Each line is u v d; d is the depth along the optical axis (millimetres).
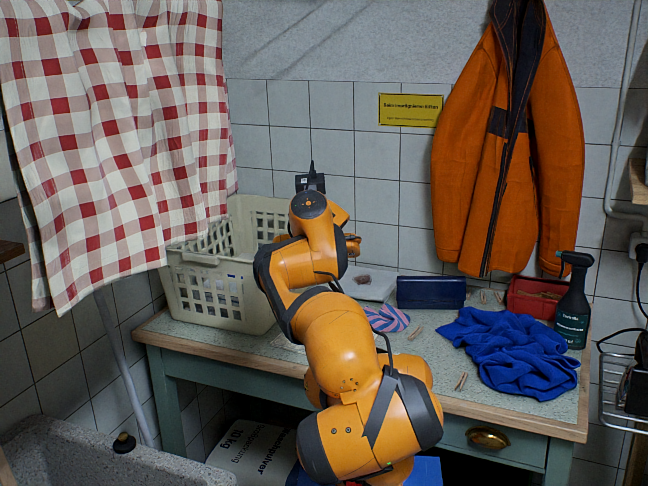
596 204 1685
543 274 1819
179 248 1930
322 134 1937
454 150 1676
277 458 2060
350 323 906
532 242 1697
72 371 1568
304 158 1995
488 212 1631
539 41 1500
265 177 2082
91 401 1647
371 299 1805
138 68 771
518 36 1593
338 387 862
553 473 1367
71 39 682
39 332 1452
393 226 1958
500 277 1876
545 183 1605
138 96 786
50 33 634
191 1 859
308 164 1997
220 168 981
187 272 1653
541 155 1582
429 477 1418
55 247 683
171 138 849
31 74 631
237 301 1739
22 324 1403
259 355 1578
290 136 1986
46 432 1393
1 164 1300
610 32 1521
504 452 1402
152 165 852
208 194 978
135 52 761
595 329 1818
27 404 1446
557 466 1356
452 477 2084
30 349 1434
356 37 1780
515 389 1375
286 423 2412
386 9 1716
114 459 1321
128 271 776
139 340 1710
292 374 1529
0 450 1280
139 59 769
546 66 1506
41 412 1489
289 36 1860
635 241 1636
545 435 1342
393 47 1748
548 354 1464
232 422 2402
